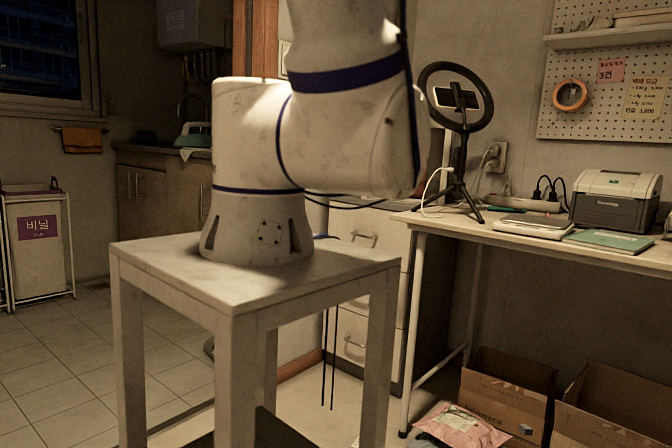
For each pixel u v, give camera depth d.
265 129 0.612
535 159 1.577
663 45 1.292
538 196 1.519
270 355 1.036
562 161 1.521
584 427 1.074
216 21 2.482
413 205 1.487
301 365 1.749
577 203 1.253
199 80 2.748
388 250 1.526
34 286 2.221
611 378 1.271
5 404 1.451
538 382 1.463
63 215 2.508
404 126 0.552
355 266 0.691
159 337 1.985
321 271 0.654
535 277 1.626
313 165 0.586
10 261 2.101
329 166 0.571
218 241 0.671
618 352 1.479
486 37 1.638
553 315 1.601
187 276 0.596
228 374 0.526
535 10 1.520
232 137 0.649
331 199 1.663
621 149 1.406
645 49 1.320
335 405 1.549
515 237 1.052
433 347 1.772
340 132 0.536
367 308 1.618
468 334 1.741
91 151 2.539
